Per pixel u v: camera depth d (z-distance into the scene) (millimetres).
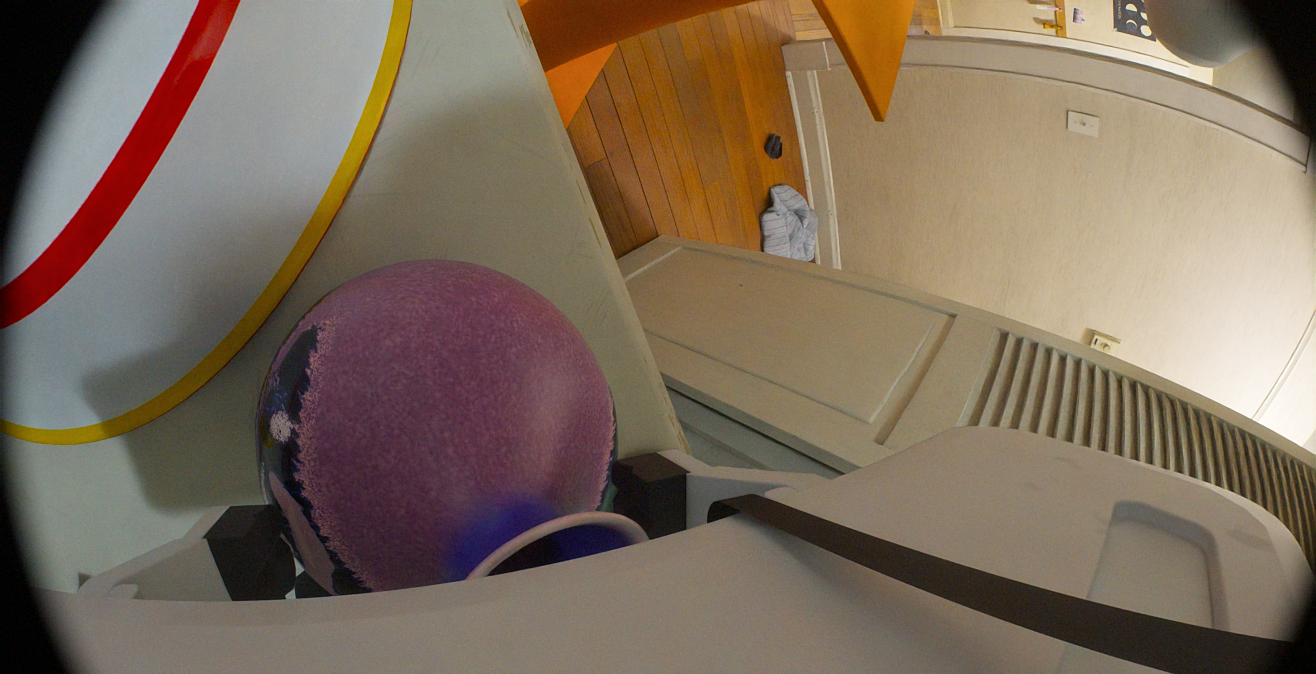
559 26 527
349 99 79
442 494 67
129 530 57
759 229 1702
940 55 1033
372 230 107
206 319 67
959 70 1019
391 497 64
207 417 80
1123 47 1525
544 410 86
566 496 87
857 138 1527
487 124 120
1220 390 750
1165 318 888
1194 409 382
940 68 1064
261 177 64
